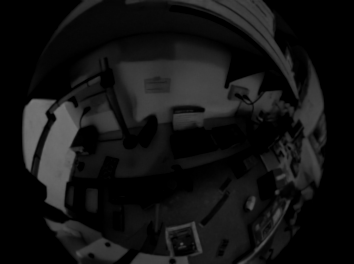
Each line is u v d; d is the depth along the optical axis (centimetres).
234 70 30.4
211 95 43.5
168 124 49.0
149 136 36.6
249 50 15.9
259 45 5.9
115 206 21.4
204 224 19.9
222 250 12.0
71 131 83.9
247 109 57.4
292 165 24.8
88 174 26.5
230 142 42.0
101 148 36.2
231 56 28.9
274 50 5.2
